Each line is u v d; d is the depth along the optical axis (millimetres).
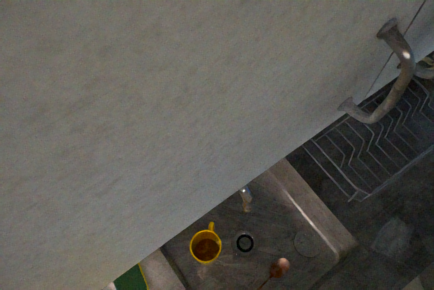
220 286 1113
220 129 296
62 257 297
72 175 217
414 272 969
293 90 328
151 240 409
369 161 1080
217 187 411
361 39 335
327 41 293
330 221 1066
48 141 181
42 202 219
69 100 169
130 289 930
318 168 1073
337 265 1102
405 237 1003
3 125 157
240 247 1152
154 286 962
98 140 206
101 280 408
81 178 225
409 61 347
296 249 1149
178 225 430
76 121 183
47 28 135
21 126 163
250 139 357
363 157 1084
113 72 172
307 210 1160
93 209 266
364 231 1009
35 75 147
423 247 994
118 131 211
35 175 196
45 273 300
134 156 244
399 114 1133
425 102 1146
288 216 1186
